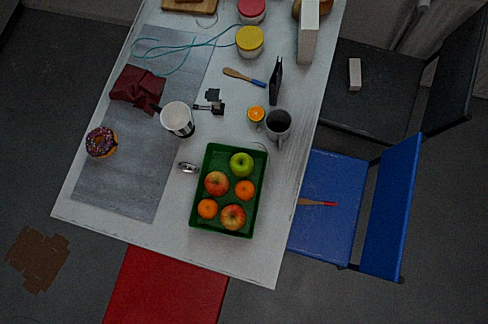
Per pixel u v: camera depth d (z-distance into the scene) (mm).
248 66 1080
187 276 1197
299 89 1038
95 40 2098
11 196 1859
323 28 1090
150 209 978
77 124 1942
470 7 1122
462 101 919
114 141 1014
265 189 962
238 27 1126
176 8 1154
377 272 890
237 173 924
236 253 921
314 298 1550
